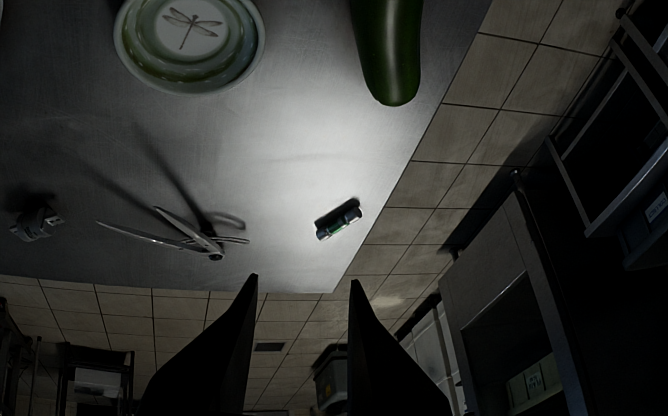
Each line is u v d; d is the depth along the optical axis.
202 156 0.436
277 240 0.543
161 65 0.347
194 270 0.581
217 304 2.705
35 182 0.449
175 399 0.130
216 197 0.480
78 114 0.391
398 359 0.149
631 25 1.358
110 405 4.398
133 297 2.602
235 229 0.522
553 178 2.081
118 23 0.306
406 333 3.282
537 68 1.600
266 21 0.342
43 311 2.728
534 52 1.551
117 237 0.522
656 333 1.463
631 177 2.008
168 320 2.842
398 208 2.135
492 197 2.140
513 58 1.564
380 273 2.566
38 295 2.571
